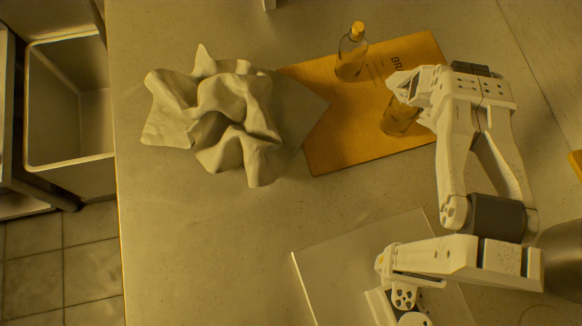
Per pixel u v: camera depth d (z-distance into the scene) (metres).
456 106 0.275
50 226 1.342
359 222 0.492
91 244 1.322
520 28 0.572
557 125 0.539
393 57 0.571
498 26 0.596
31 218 1.352
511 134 0.266
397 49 0.576
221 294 0.462
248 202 0.500
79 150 1.354
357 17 0.602
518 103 0.551
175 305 0.458
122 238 0.484
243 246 0.481
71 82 1.371
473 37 0.589
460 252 0.211
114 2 0.610
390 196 0.504
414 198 0.503
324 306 0.442
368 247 0.465
